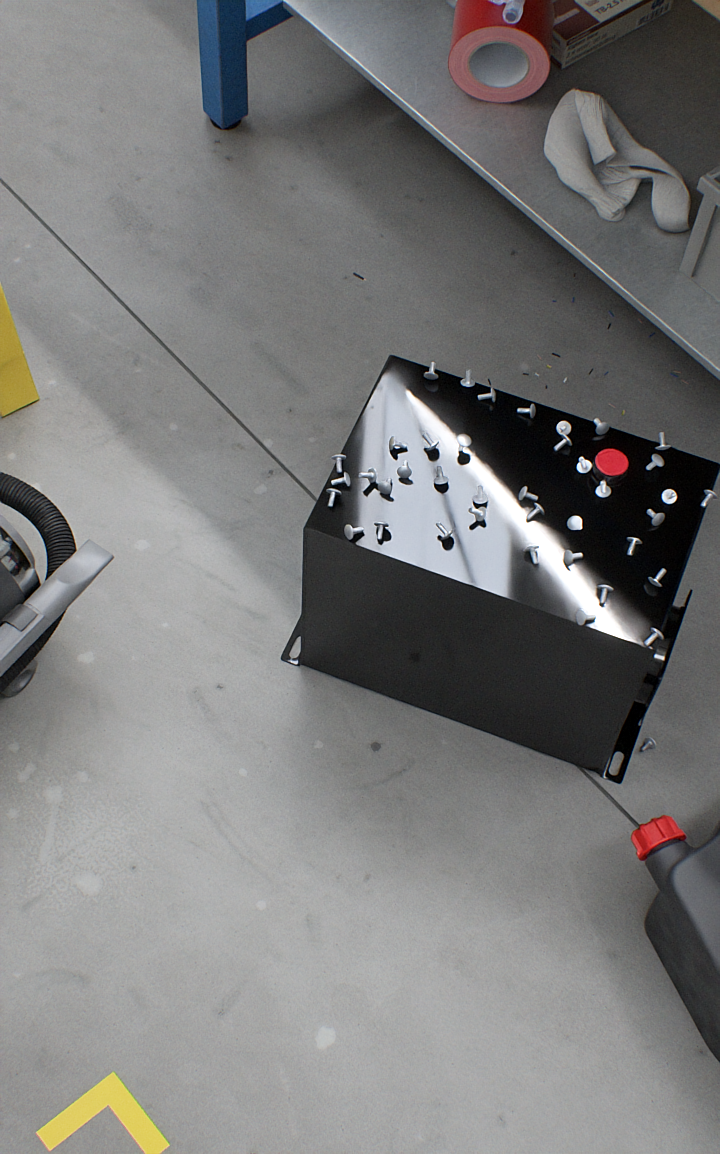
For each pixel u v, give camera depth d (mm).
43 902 1832
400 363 1804
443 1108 1735
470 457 1744
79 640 1999
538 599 1660
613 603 1660
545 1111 1737
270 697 1970
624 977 1812
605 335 2267
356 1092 1740
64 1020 1767
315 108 2466
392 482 1725
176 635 2007
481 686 1851
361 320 2265
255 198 2371
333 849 1876
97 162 2395
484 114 2189
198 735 1941
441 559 1680
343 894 1849
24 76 2478
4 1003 1774
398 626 1804
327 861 1868
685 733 1965
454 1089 1745
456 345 2249
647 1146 1722
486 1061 1761
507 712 1882
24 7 2553
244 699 1967
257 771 1921
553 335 2263
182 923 1826
